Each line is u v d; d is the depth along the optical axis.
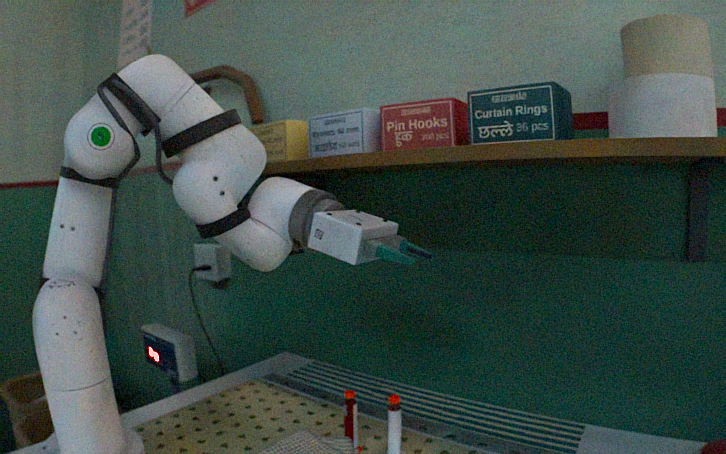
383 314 0.826
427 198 0.742
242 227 0.499
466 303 0.718
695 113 0.370
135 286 1.481
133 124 0.434
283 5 0.898
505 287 0.673
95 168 0.413
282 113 0.932
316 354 0.948
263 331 1.051
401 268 0.790
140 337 1.511
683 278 0.504
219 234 0.489
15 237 1.501
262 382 0.835
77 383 0.407
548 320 0.633
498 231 0.671
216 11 1.045
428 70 0.711
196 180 0.470
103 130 0.405
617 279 0.563
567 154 0.441
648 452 0.497
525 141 0.503
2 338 1.456
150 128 0.442
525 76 0.612
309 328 0.952
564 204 0.601
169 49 1.199
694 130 0.372
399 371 0.817
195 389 0.800
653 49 0.390
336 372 0.873
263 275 1.026
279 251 0.531
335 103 0.840
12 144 1.467
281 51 0.915
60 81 1.599
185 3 1.125
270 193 0.542
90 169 0.412
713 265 0.476
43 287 0.447
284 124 0.744
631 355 0.556
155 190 1.311
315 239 0.494
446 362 0.752
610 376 0.577
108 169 0.423
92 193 0.512
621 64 0.523
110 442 0.434
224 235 0.499
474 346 0.716
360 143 0.667
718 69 0.440
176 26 1.168
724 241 0.464
